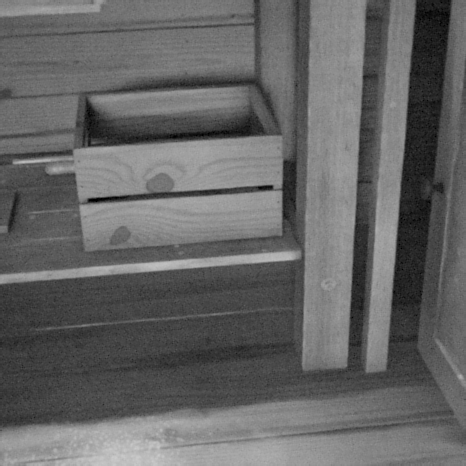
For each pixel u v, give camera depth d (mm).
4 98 1876
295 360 1627
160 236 1508
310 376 1581
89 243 1497
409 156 2067
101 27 1827
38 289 1889
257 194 1493
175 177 1458
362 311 1777
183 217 1496
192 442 1426
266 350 1659
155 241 1512
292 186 1782
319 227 1450
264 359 1633
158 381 1579
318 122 1358
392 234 1447
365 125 2013
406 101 1334
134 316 1780
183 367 1616
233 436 1437
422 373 1581
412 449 1398
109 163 1430
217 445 1418
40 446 1426
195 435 1442
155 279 1916
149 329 1735
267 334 1709
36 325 1758
